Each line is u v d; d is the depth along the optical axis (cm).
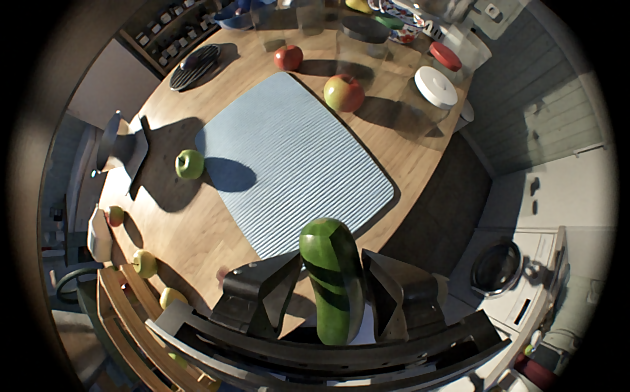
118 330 13.9
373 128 26.7
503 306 34.0
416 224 106.8
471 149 111.0
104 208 28.3
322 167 25.7
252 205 25.5
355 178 25.3
